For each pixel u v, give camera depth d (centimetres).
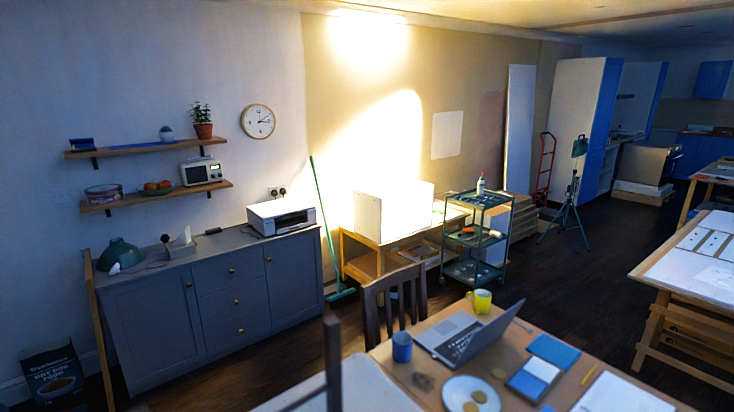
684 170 634.3
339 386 99.6
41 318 211.6
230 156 254.5
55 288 211.9
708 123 640.7
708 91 604.9
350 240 345.0
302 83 273.4
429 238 405.1
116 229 223.2
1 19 171.5
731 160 452.6
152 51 210.9
